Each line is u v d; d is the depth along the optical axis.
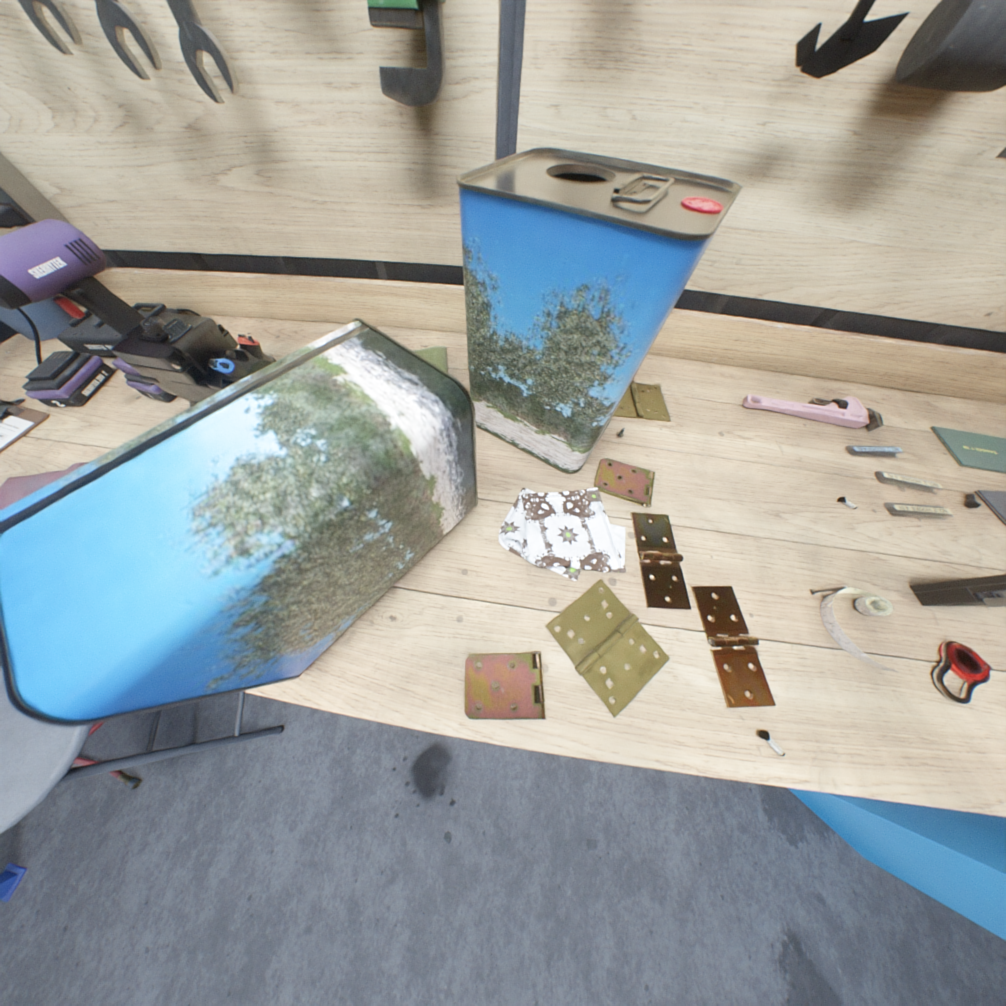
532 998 0.686
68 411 0.487
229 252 0.510
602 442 0.461
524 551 0.359
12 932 0.713
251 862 0.799
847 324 0.492
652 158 0.340
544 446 0.410
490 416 0.429
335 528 0.181
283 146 0.375
